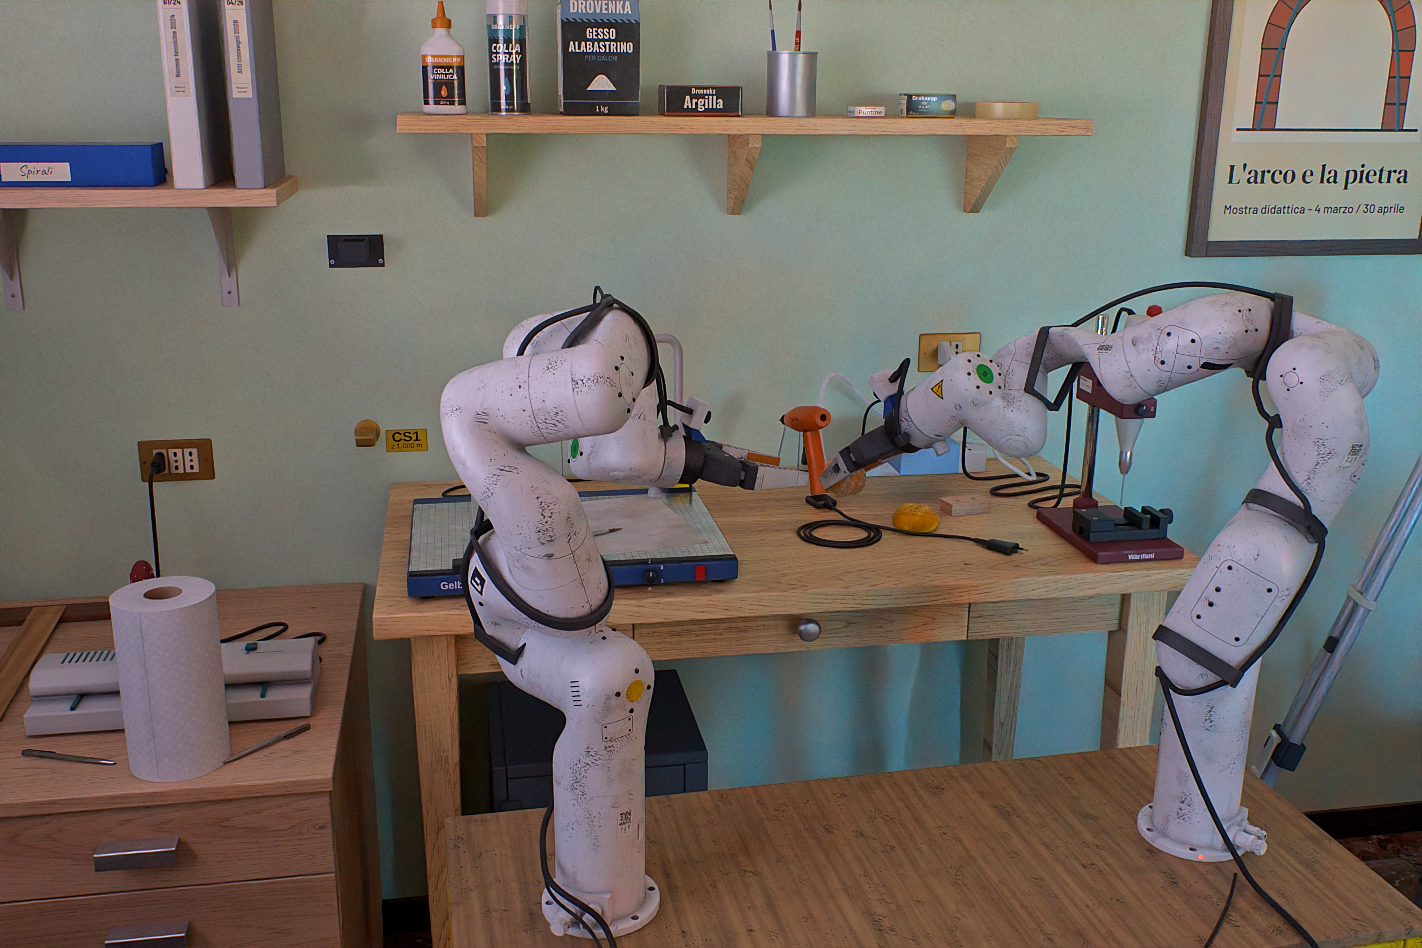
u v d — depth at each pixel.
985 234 2.451
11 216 2.142
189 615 1.672
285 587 2.368
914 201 2.410
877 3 2.303
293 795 1.739
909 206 2.410
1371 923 1.438
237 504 2.336
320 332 2.282
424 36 2.185
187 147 1.909
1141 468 2.640
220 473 2.316
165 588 1.727
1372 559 2.286
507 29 2.069
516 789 2.186
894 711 2.688
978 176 2.351
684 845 1.570
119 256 2.191
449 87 2.079
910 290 2.454
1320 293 2.608
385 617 1.778
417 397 2.343
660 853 1.553
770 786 1.704
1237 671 1.413
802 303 2.423
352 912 1.976
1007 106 2.219
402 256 2.273
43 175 1.919
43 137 2.123
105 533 2.308
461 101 2.092
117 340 2.226
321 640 2.134
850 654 2.635
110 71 2.115
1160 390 1.527
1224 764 1.531
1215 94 2.433
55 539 2.296
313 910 1.789
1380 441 2.723
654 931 1.411
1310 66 2.457
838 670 2.640
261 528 2.355
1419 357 2.687
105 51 2.106
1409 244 2.587
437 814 1.922
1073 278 2.505
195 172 1.920
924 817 1.636
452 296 2.306
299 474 2.342
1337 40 2.453
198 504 2.324
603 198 2.308
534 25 2.211
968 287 2.473
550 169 2.278
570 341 1.313
